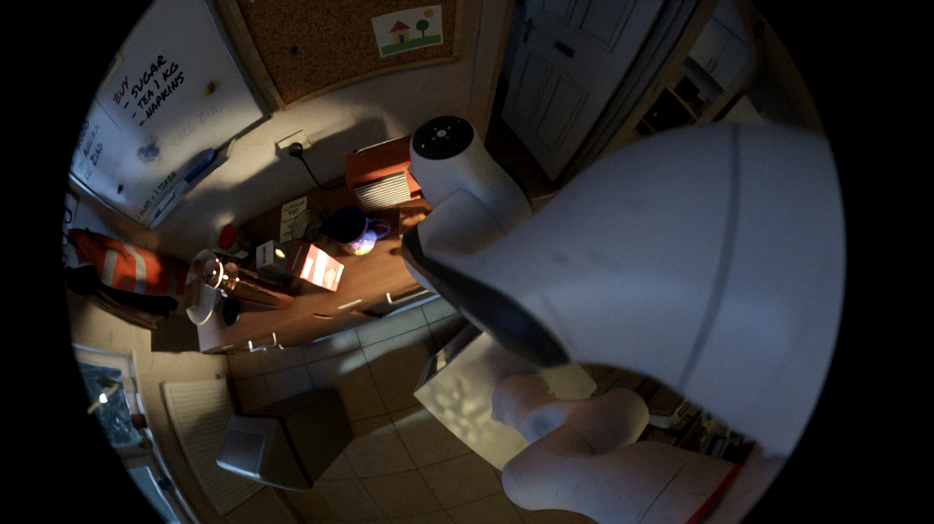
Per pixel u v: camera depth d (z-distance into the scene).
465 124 0.214
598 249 0.060
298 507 0.690
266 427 0.487
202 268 0.422
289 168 0.526
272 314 0.495
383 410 1.127
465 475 0.990
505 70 1.773
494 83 0.550
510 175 0.245
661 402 0.550
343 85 0.376
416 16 0.284
